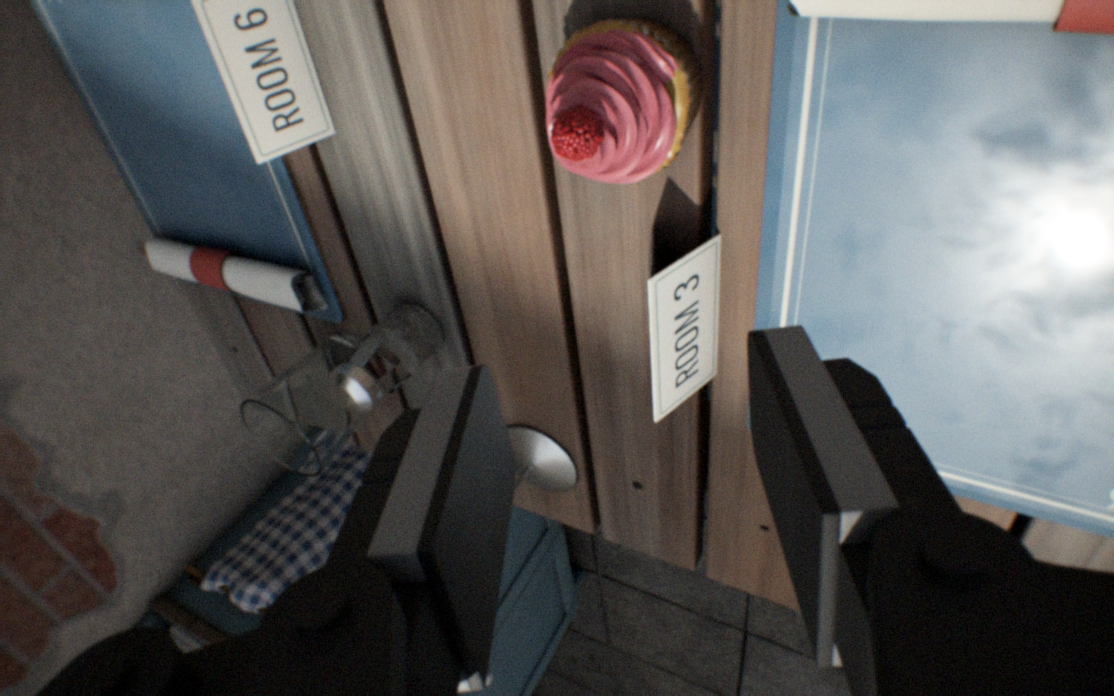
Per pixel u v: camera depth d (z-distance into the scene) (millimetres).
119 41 451
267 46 365
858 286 307
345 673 53
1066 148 235
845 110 263
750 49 271
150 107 480
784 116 276
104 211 1073
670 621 2141
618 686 2664
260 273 508
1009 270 271
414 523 69
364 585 61
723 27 271
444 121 369
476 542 80
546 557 1822
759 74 275
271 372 669
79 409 1108
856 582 59
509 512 99
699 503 481
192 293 642
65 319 1057
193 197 526
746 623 1947
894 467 69
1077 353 278
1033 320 278
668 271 313
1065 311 270
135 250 1133
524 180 368
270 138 388
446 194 402
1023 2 197
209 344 1302
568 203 364
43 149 974
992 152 248
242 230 522
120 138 525
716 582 1882
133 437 1205
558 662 2804
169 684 56
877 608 50
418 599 65
